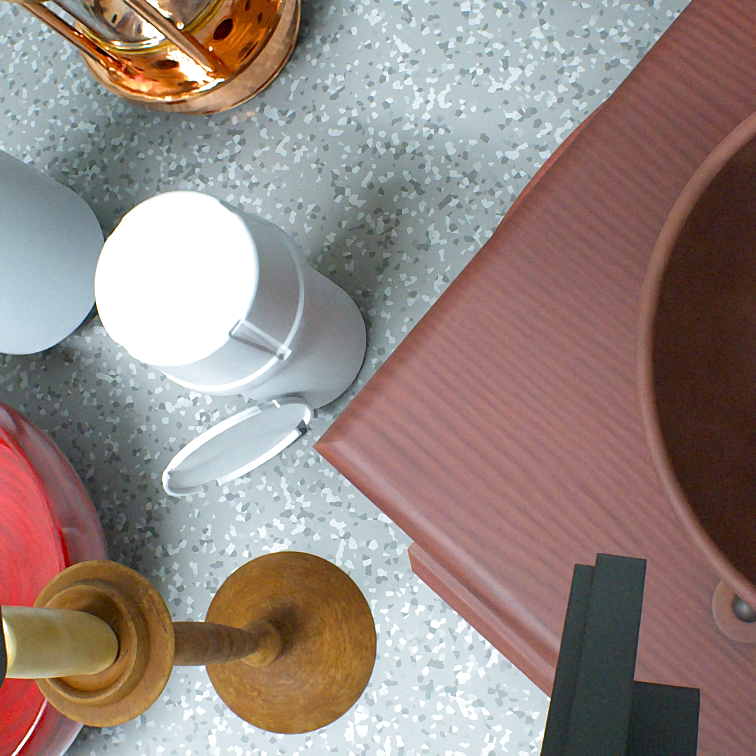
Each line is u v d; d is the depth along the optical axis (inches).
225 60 19.69
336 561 19.47
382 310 19.81
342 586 19.24
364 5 20.58
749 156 11.57
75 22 20.43
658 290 11.33
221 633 16.89
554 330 13.31
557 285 13.36
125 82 20.08
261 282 16.02
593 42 19.53
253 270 15.93
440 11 20.23
